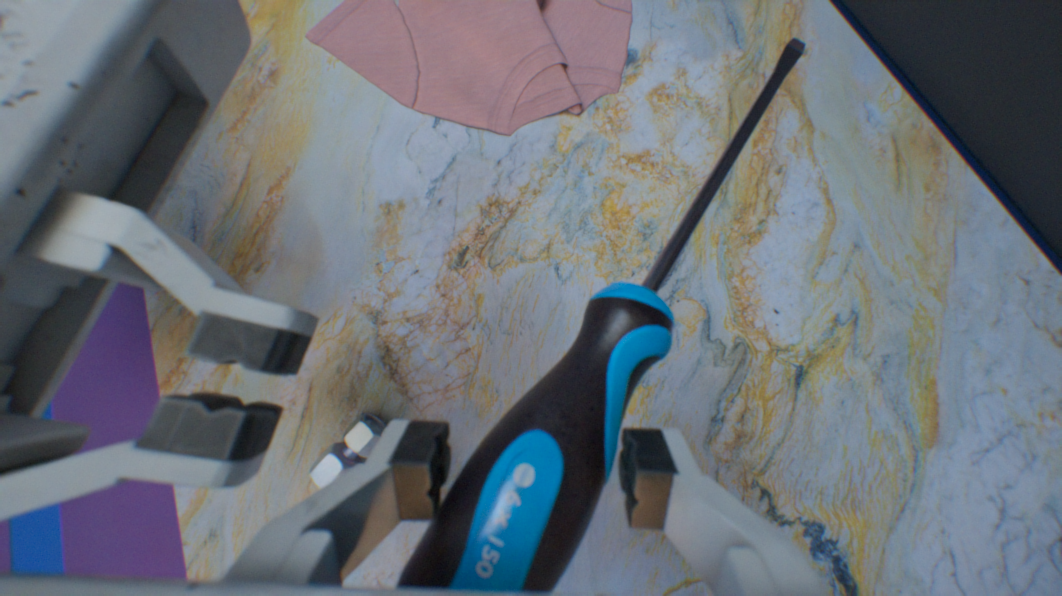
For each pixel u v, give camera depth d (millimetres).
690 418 266
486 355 281
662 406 268
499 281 296
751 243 298
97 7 73
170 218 318
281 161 329
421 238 307
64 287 84
